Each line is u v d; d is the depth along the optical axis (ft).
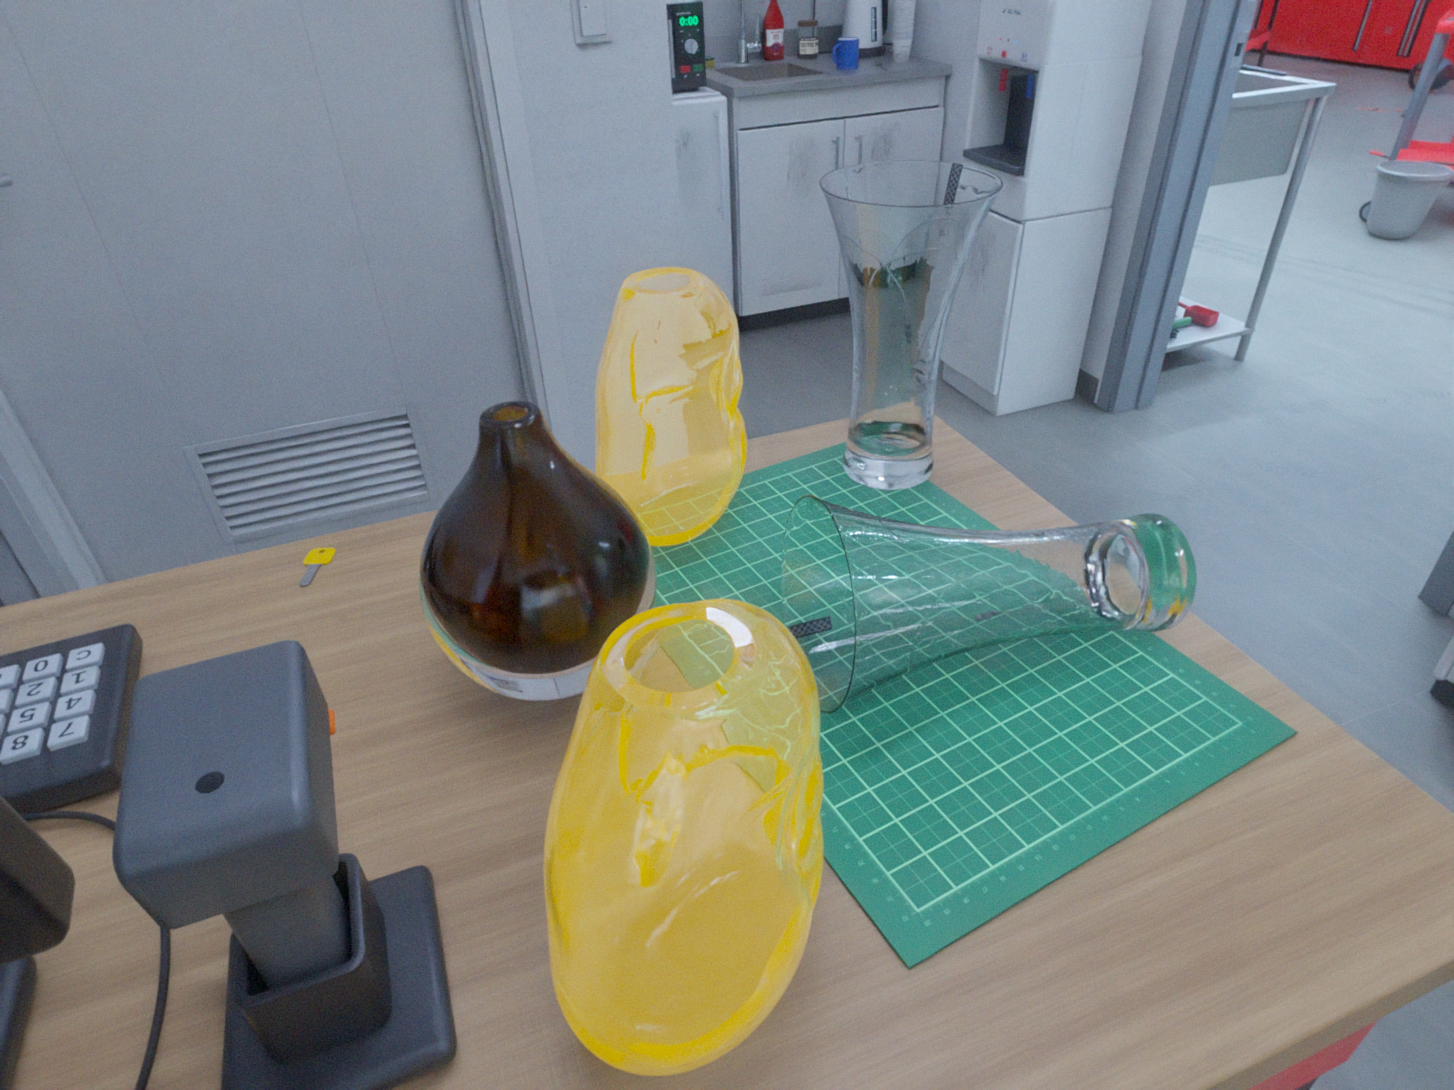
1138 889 1.561
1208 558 7.283
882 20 11.227
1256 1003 1.395
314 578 2.376
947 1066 1.336
